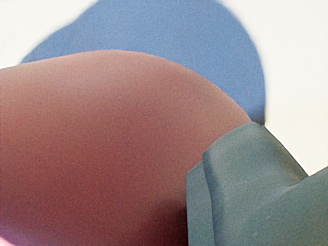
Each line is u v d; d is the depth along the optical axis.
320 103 0.317
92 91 0.103
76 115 0.090
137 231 0.070
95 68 0.120
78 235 0.063
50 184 0.069
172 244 0.072
